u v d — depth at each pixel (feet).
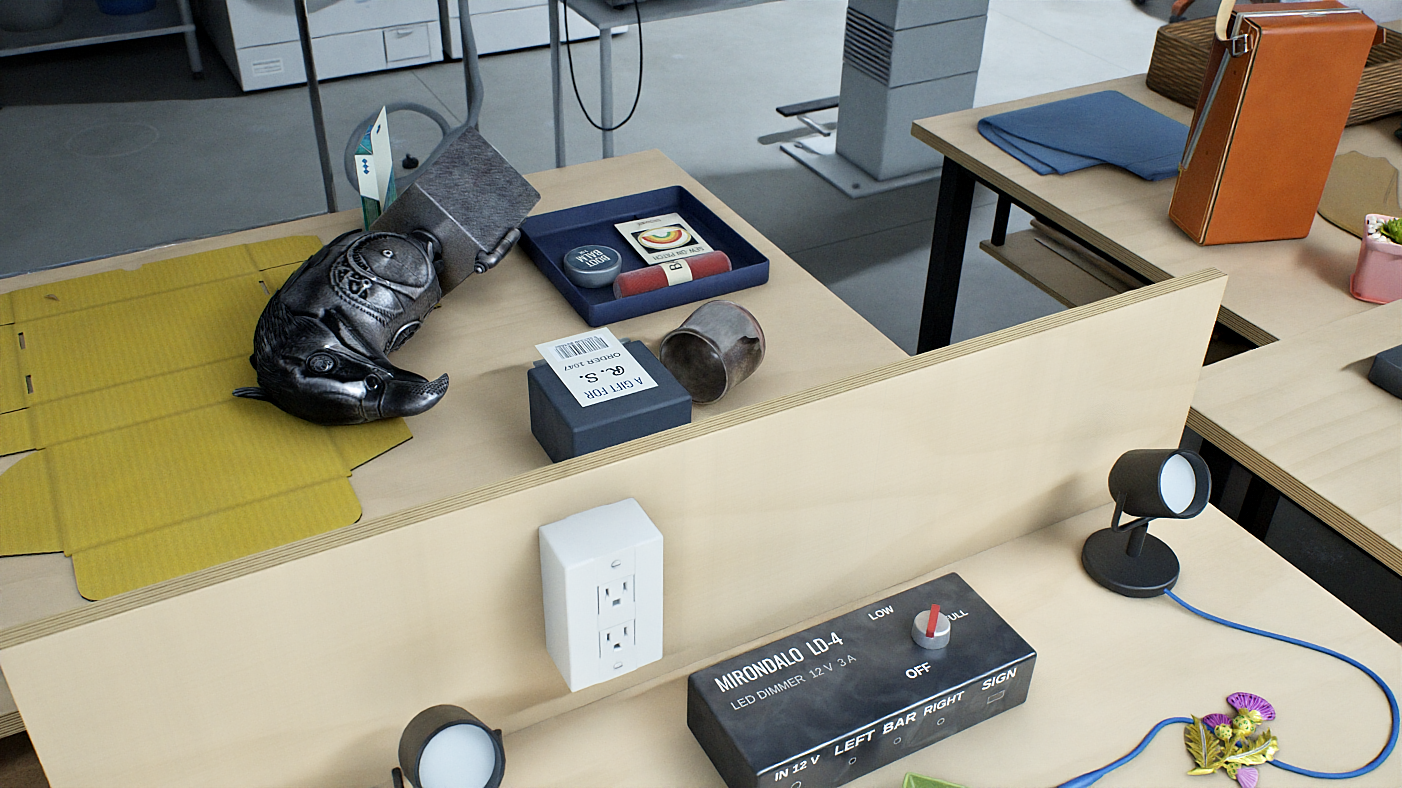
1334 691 3.173
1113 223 5.588
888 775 2.936
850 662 2.975
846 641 3.031
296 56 13.697
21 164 12.168
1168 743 3.028
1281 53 4.933
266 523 3.618
